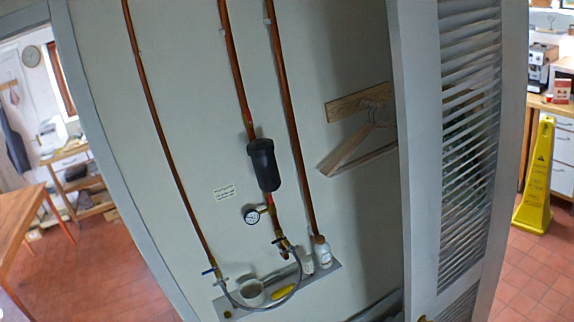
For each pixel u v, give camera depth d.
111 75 0.737
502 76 0.793
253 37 0.921
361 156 1.198
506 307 1.718
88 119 0.714
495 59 0.765
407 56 0.596
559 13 2.502
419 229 0.746
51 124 2.823
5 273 1.397
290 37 0.982
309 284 1.074
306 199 1.085
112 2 0.698
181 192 0.852
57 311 1.857
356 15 1.087
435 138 0.694
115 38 0.723
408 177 0.680
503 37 0.760
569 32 2.323
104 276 2.316
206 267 0.995
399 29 0.573
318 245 1.108
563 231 2.162
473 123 1.056
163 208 0.881
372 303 1.526
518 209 2.476
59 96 3.173
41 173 3.109
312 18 1.005
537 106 2.350
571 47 2.504
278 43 0.908
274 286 1.078
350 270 1.367
